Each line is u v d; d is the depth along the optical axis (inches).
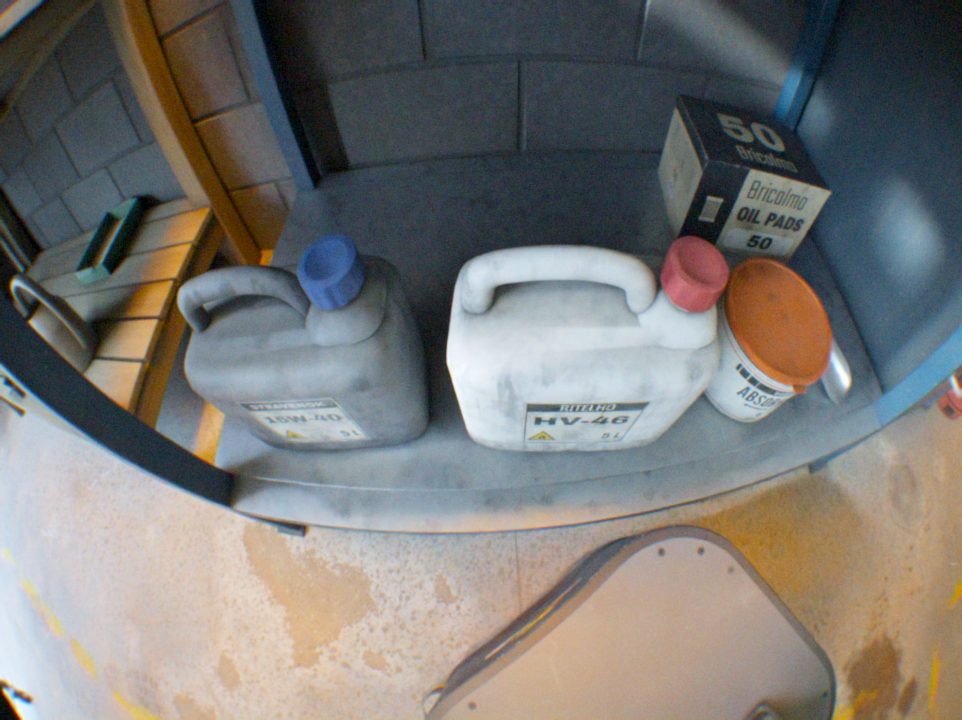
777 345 14.22
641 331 11.90
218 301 12.66
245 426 14.13
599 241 24.46
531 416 13.30
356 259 10.97
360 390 12.07
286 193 31.28
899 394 14.63
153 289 21.60
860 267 20.24
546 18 22.33
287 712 13.71
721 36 22.59
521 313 12.36
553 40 23.59
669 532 13.72
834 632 14.96
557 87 26.45
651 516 22.56
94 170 22.97
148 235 25.33
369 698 15.51
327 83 24.32
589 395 11.64
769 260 16.89
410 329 15.20
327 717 14.16
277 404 12.25
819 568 18.36
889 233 16.99
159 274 22.47
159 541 18.71
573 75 25.72
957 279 11.07
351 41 22.10
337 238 11.35
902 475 20.62
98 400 7.60
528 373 11.35
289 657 16.25
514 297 12.71
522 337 11.86
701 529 13.65
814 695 7.76
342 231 25.25
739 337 14.56
